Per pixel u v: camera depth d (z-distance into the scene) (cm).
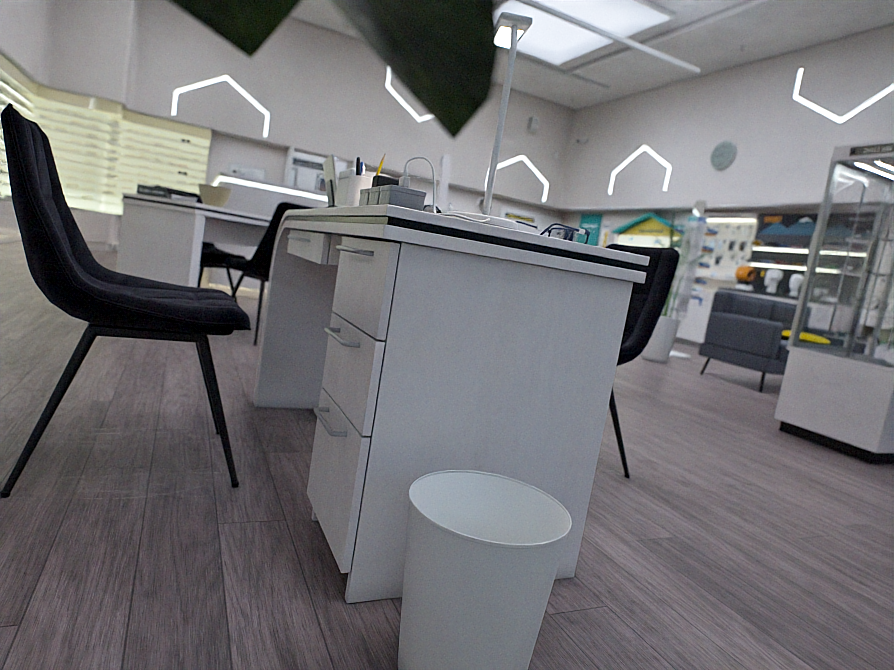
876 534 192.3
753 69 781.2
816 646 120.5
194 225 304.6
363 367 107.0
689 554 154.0
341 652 95.7
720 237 848.1
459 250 104.2
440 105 35.3
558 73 930.8
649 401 360.5
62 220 150.7
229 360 286.1
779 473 246.4
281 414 215.1
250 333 367.5
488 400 113.9
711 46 756.6
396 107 988.0
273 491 150.6
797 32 681.5
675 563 147.4
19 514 120.6
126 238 327.7
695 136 860.7
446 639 83.6
